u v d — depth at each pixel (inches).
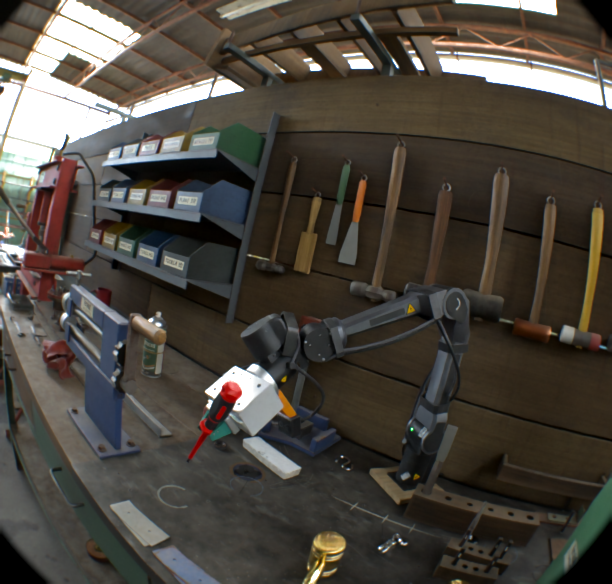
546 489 21.38
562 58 92.77
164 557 13.97
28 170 251.70
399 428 33.24
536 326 25.79
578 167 24.69
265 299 43.78
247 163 42.58
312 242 40.02
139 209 46.43
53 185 58.76
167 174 58.41
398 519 22.57
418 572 16.18
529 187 27.85
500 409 27.85
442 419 26.25
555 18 84.72
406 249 34.68
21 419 61.69
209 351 48.56
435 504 21.87
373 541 19.63
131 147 51.53
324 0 136.02
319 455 31.71
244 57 43.39
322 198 42.56
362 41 37.85
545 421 25.03
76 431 22.92
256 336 23.06
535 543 17.39
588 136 23.75
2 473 40.86
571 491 19.75
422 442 26.06
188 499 20.39
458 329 25.79
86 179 83.04
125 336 22.34
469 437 29.15
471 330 30.41
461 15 116.60
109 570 27.71
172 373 43.09
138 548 13.98
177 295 53.44
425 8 121.06
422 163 34.21
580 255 24.64
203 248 41.00
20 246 106.82
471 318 30.51
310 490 25.38
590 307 22.97
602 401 21.69
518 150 28.74
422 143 34.28
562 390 24.51
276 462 27.46
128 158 50.73
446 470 29.86
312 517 21.77
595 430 21.57
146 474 21.47
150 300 57.70
